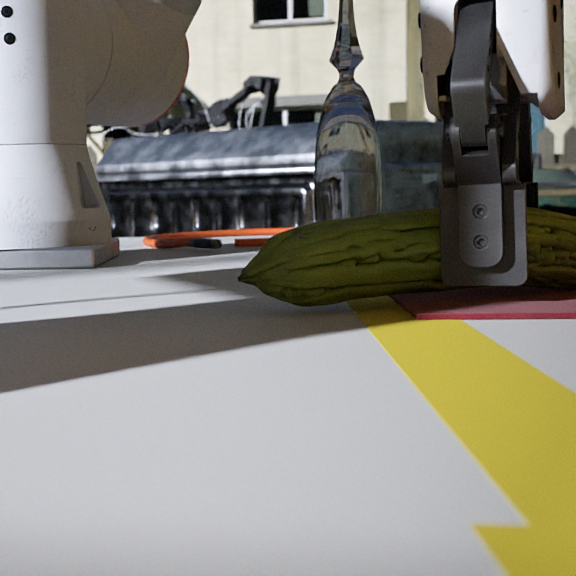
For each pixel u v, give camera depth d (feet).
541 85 1.391
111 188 8.983
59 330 1.384
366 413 0.838
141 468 0.691
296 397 0.907
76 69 2.607
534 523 0.564
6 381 1.022
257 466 0.689
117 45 2.785
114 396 0.932
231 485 0.647
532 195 1.653
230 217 8.005
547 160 18.573
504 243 1.451
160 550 0.535
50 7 2.532
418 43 17.728
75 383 1.000
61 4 2.554
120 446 0.751
